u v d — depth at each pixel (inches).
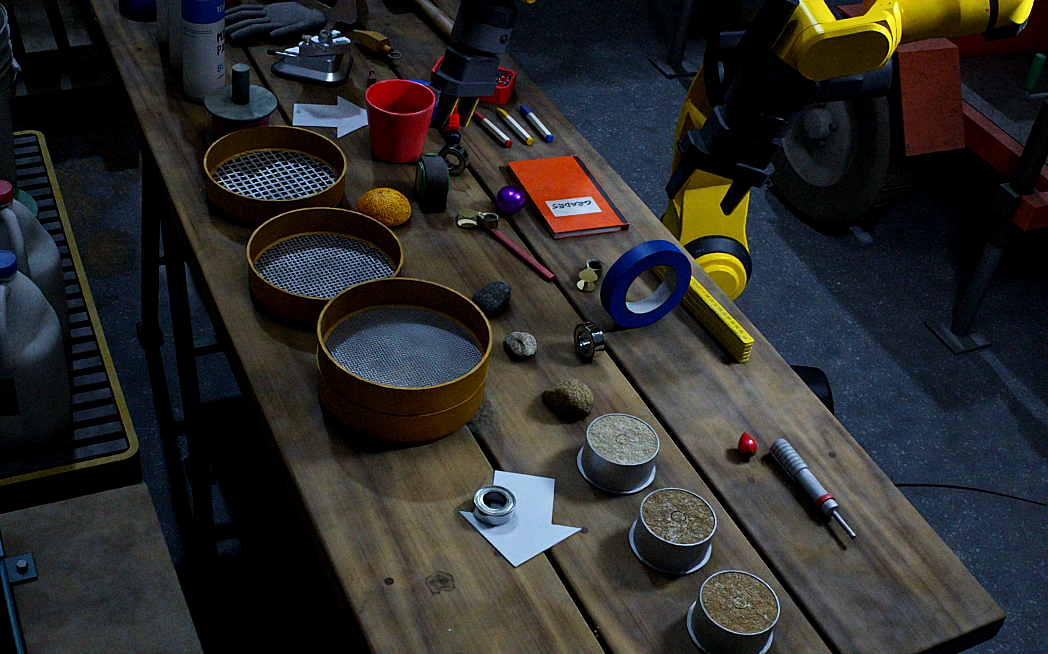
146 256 98.42
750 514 55.79
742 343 63.33
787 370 64.06
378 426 55.56
